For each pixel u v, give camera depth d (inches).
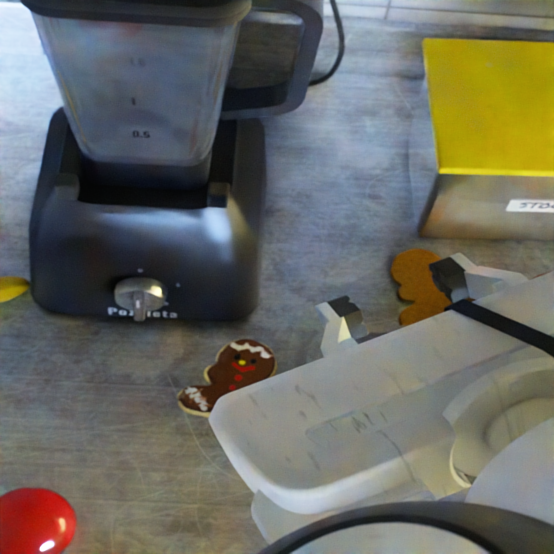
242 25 43.07
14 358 37.93
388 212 42.24
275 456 15.78
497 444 16.03
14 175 42.06
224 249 34.82
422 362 16.73
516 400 15.69
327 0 42.54
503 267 41.22
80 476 35.81
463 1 42.34
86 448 36.34
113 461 36.15
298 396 16.73
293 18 42.92
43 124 43.47
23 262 40.01
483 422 15.76
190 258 34.92
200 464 36.29
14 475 35.68
